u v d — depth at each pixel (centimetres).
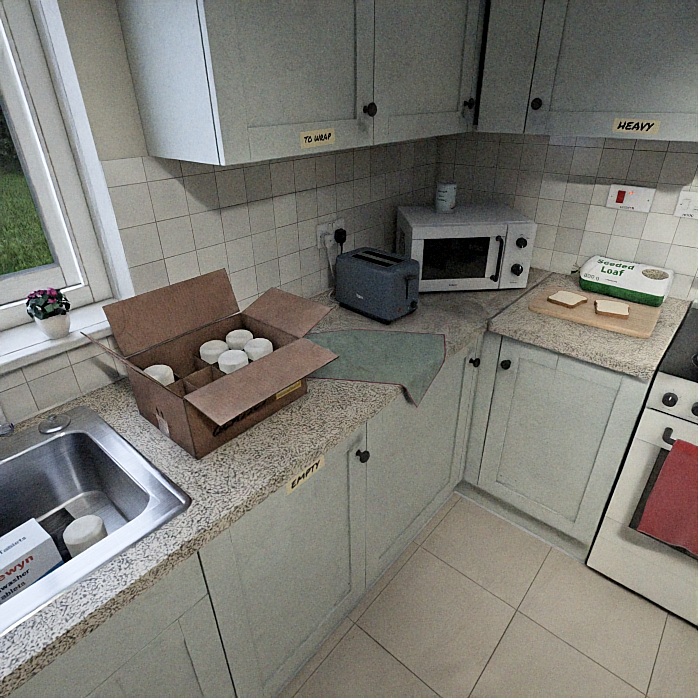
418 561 178.5
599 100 137.9
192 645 93.6
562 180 180.6
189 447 98.3
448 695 139.0
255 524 98.2
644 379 132.1
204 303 118.5
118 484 102.4
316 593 129.3
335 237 173.4
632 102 132.9
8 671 62.9
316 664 147.0
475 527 192.0
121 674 81.2
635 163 163.1
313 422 109.2
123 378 127.1
